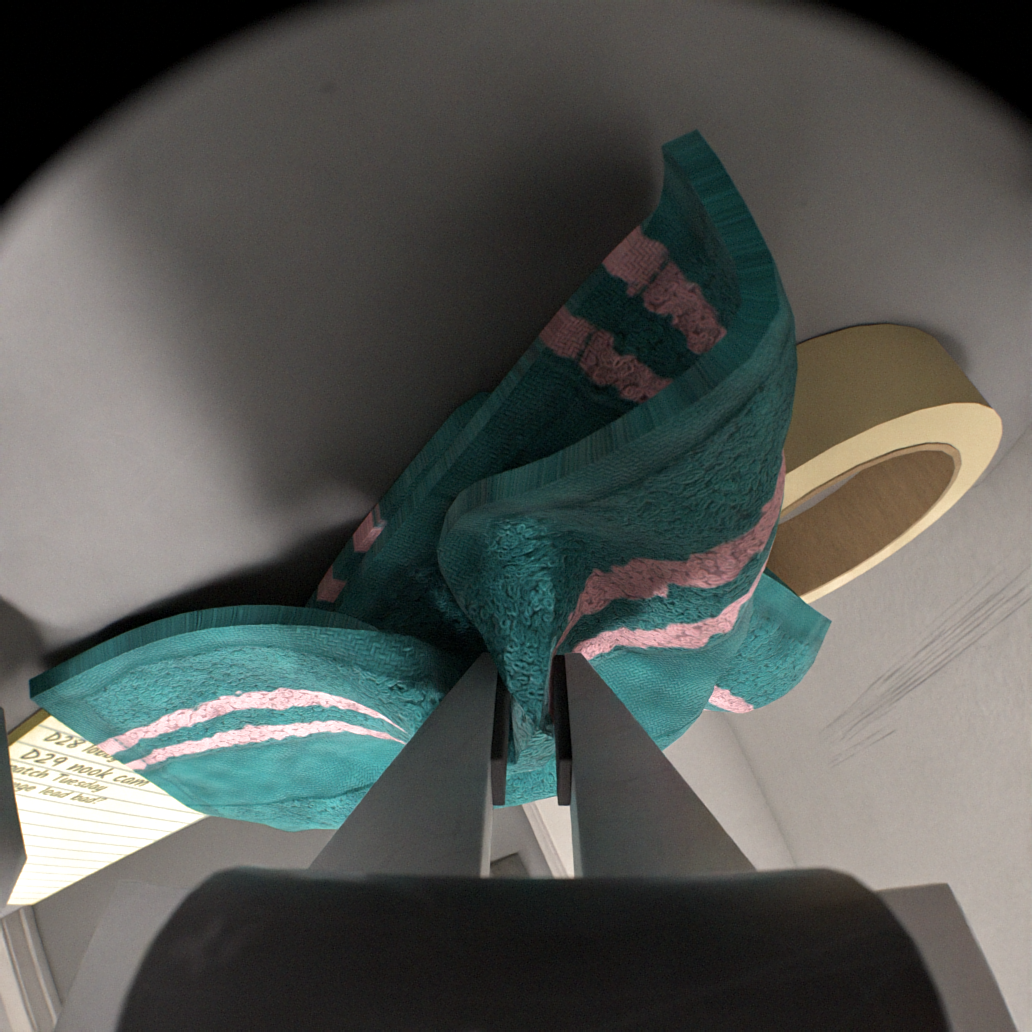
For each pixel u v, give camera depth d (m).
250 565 0.112
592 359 0.090
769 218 0.080
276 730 0.149
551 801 0.806
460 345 0.087
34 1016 0.754
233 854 0.890
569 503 0.089
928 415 0.112
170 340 0.061
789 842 0.776
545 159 0.060
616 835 0.088
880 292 0.105
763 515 0.095
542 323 0.089
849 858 0.606
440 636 0.135
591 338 0.087
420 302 0.076
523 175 0.061
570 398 0.095
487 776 0.098
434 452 0.102
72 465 0.068
